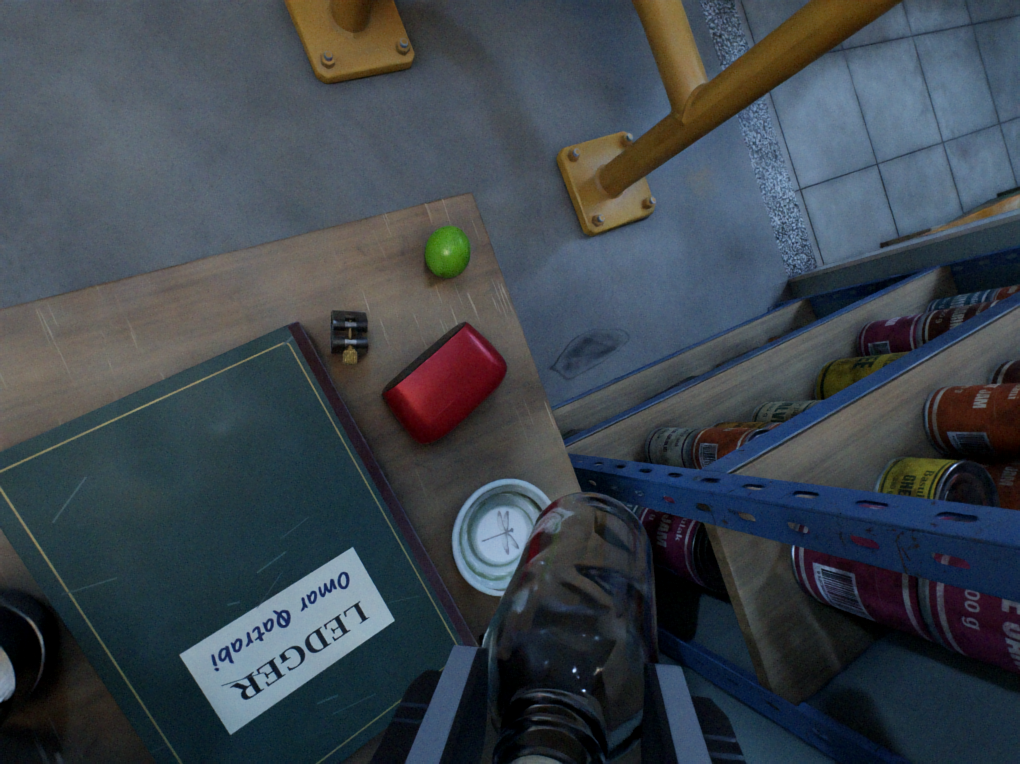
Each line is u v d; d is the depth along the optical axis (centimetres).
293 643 38.4
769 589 50.4
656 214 149.4
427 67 127.0
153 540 35.7
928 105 198.2
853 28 79.2
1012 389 53.8
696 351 139.3
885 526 33.0
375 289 44.4
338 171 118.1
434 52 127.9
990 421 54.2
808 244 170.9
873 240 182.6
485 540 45.8
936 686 48.7
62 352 36.4
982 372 64.7
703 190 156.2
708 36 160.2
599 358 140.0
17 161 97.2
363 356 43.7
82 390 36.7
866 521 34.0
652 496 55.4
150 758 36.9
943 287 121.0
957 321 93.0
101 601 34.4
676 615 72.8
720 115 102.7
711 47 160.4
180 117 107.3
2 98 96.9
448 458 45.9
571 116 141.0
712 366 141.0
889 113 189.6
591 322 139.7
